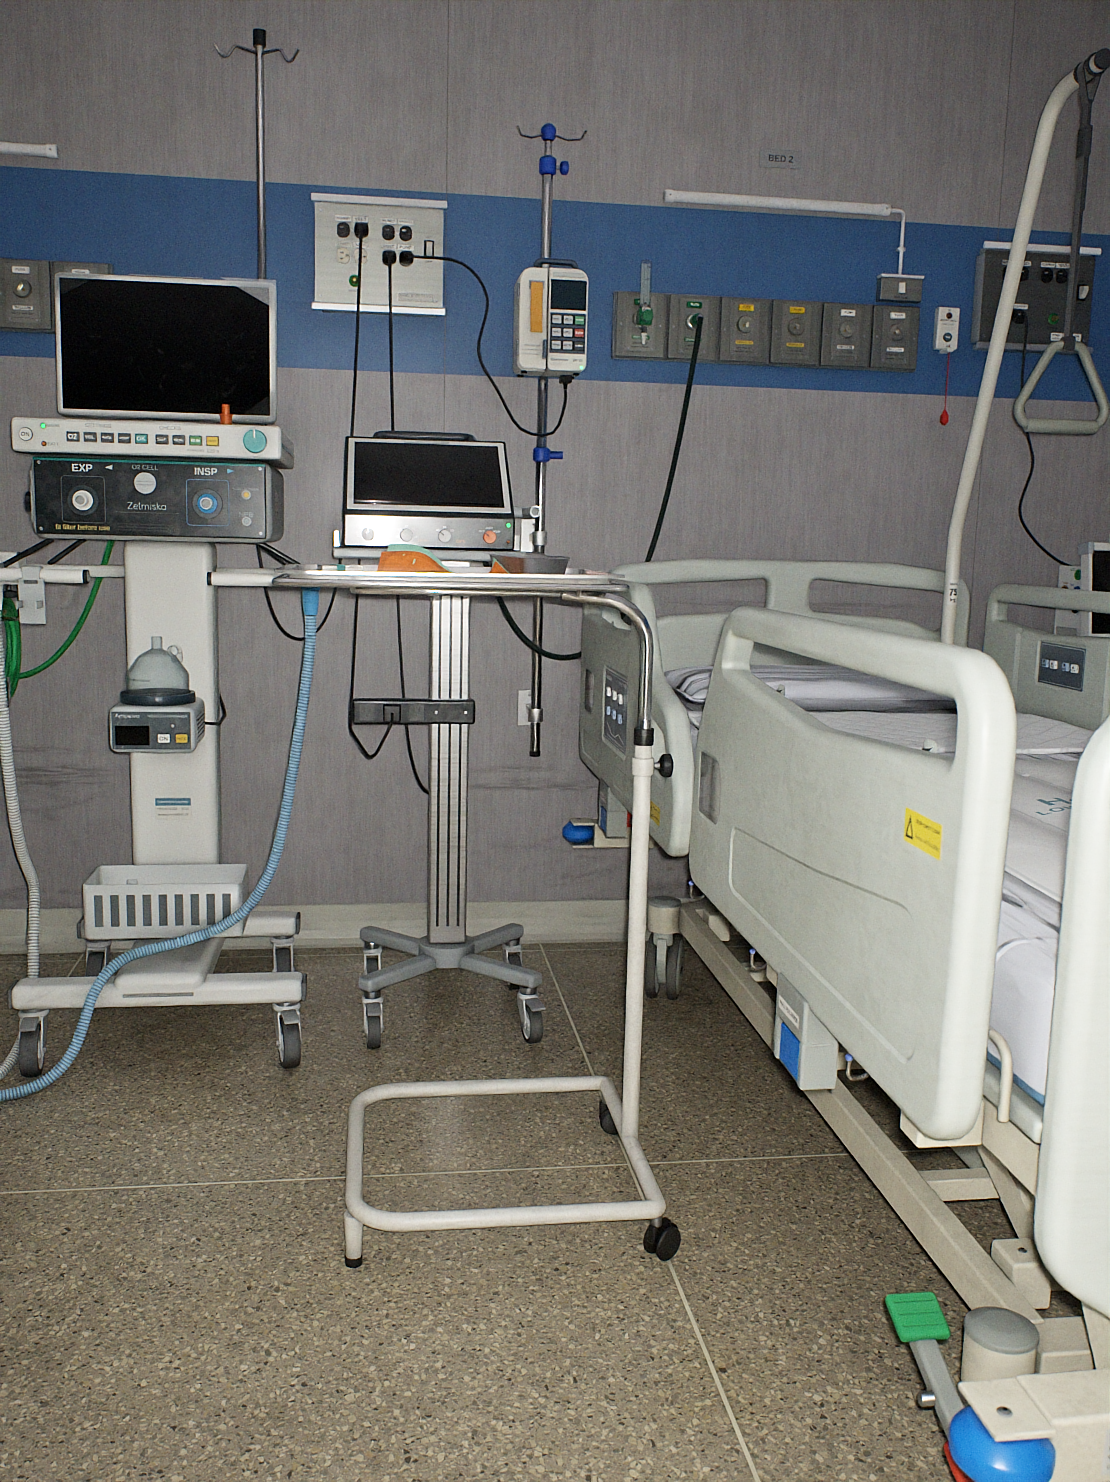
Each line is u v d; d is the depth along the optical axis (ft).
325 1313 5.612
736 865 5.510
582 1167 6.970
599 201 10.021
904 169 10.312
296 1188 6.672
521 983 8.651
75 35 9.317
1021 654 9.414
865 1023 4.054
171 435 7.596
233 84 9.518
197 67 9.465
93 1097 7.670
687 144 10.045
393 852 10.627
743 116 10.070
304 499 10.071
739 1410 5.051
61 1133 7.206
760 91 10.058
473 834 10.698
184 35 9.419
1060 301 10.470
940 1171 5.574
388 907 10.676
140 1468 4.658
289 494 10.049
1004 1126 3.909
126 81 9.414
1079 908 3.119
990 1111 3.998
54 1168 6.813
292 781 8.084
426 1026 8.904
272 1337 5.436
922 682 3.636
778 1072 8.279
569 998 9.512
